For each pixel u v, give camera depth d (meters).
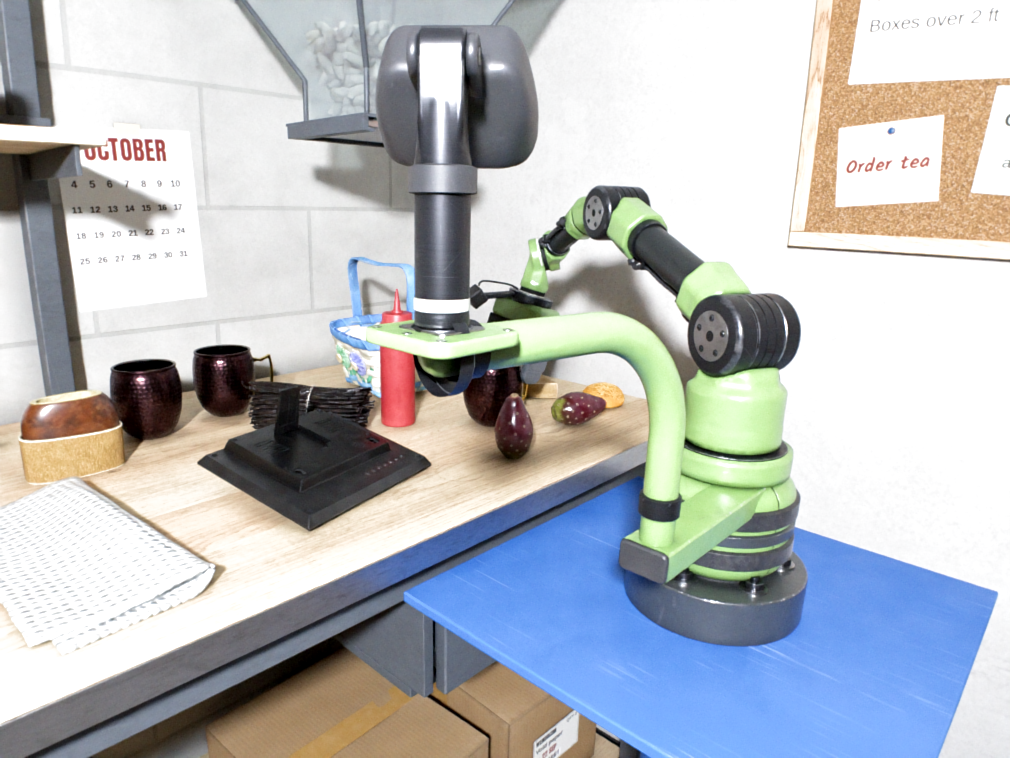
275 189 1.234
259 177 1.207
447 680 0.771
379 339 0.331
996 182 0.820
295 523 0.693
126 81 1.016
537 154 1.322
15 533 0.643
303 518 0.672
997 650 0.912
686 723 0.511
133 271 1.079
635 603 0.663
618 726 0.508
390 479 0.779
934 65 0.842
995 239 0.831
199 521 0.691
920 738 0.495
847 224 0.950
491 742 1.129
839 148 0.938
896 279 0.927
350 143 1.090
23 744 0.422
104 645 0.489
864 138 0.914
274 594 0.564
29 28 0.864
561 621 0.639
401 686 0.803
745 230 1.063
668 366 0.444
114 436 0.813
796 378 1.048
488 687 1.172
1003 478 0.876
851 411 0.999
